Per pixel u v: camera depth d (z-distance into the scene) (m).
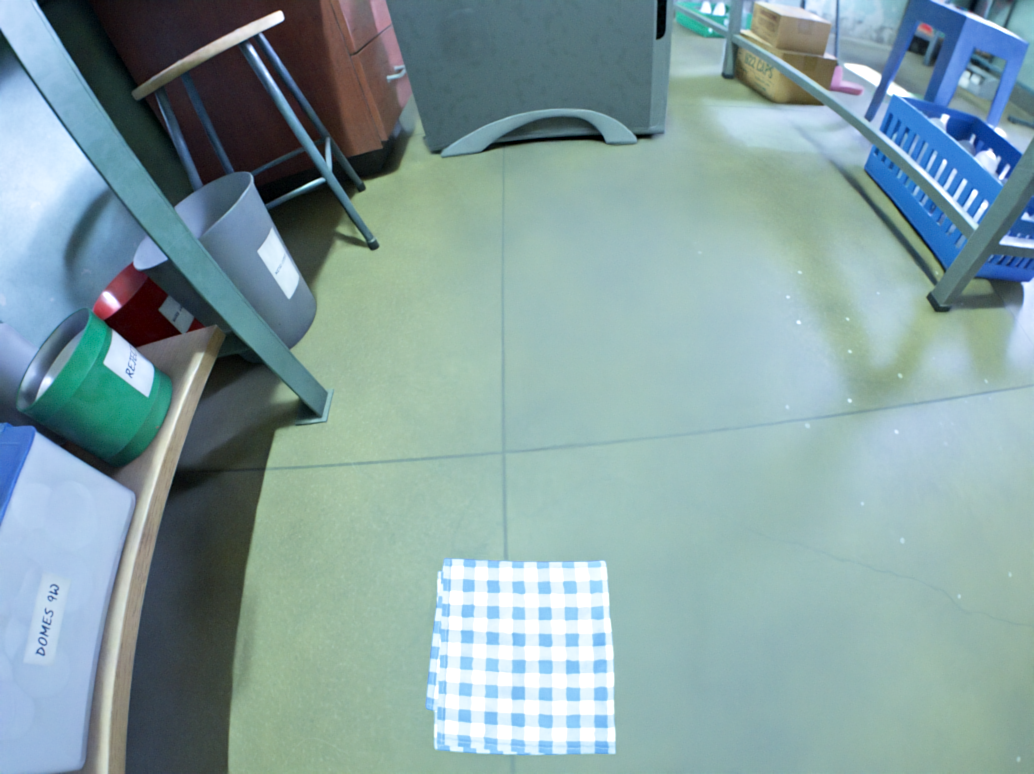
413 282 0.716
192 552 0.493
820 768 0.287
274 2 0.541
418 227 0.808
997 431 0.429
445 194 0.865
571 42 0.719
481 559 0.458
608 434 0.520
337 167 0.948
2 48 0.267
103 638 0.245
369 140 0.855
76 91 0.173
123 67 0.558
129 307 0.538
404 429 0.559
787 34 0.856
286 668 0.405
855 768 0.277
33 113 0.379
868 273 0.615
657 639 0.390
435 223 0.807
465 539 0.472
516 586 0.433
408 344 0.639
